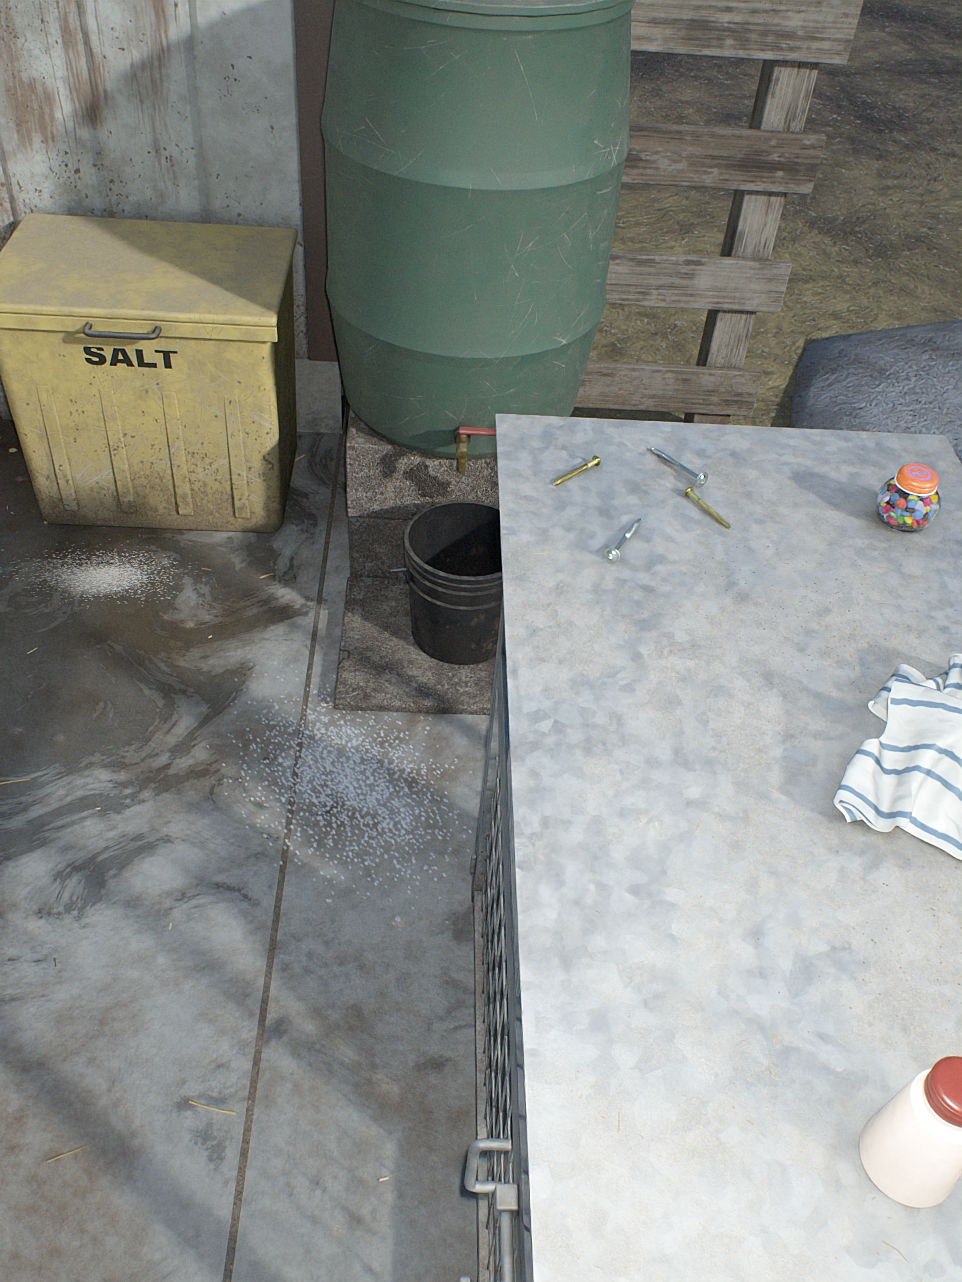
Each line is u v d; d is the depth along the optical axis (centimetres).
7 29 235.9
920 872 90.9
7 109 246.9
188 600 253.0
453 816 214.0
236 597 254.8
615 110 196.7
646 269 273.6
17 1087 171.4
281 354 252.7
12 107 246.6
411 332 212.1
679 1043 78.9
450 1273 156.5
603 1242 69.1
